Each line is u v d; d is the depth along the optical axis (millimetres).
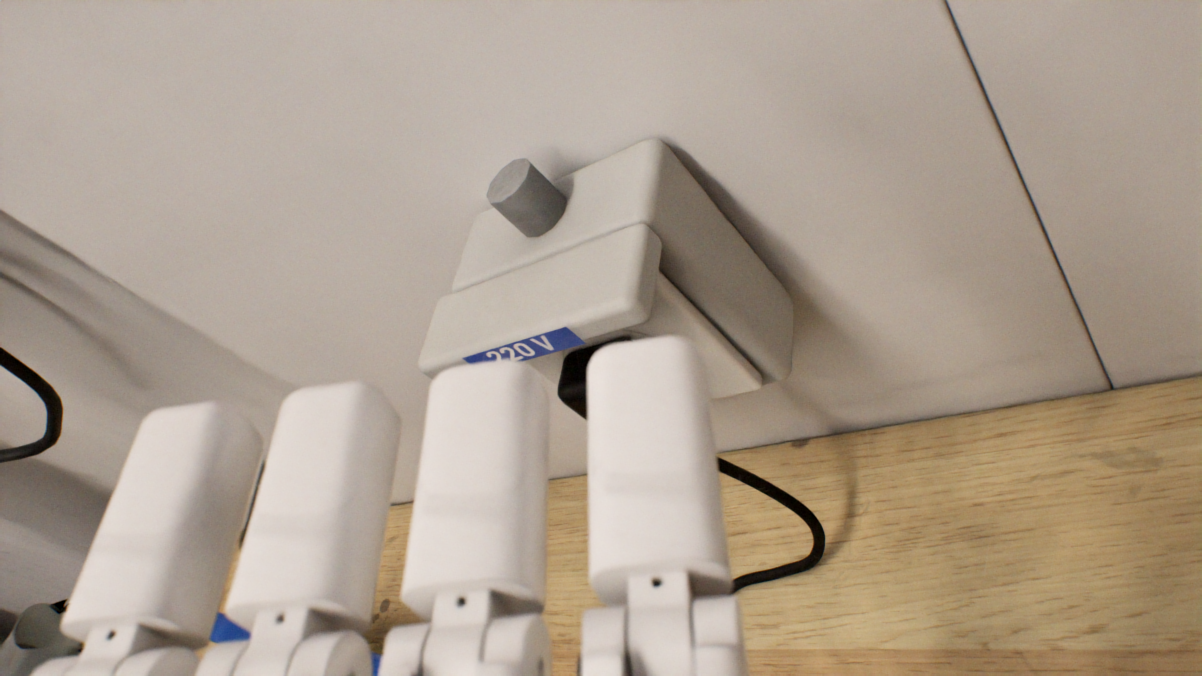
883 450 440
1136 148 272
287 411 99
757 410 462
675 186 294
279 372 522
